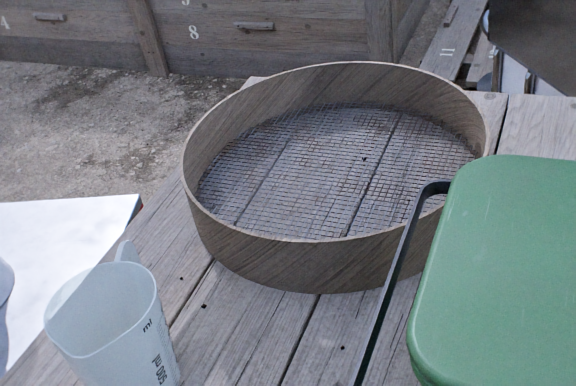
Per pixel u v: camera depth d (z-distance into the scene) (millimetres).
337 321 651
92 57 3077
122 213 937
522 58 1553
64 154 2539
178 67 2917
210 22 2699
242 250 685
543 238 424
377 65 904
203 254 757
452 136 870
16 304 822
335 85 941
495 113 897
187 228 798
